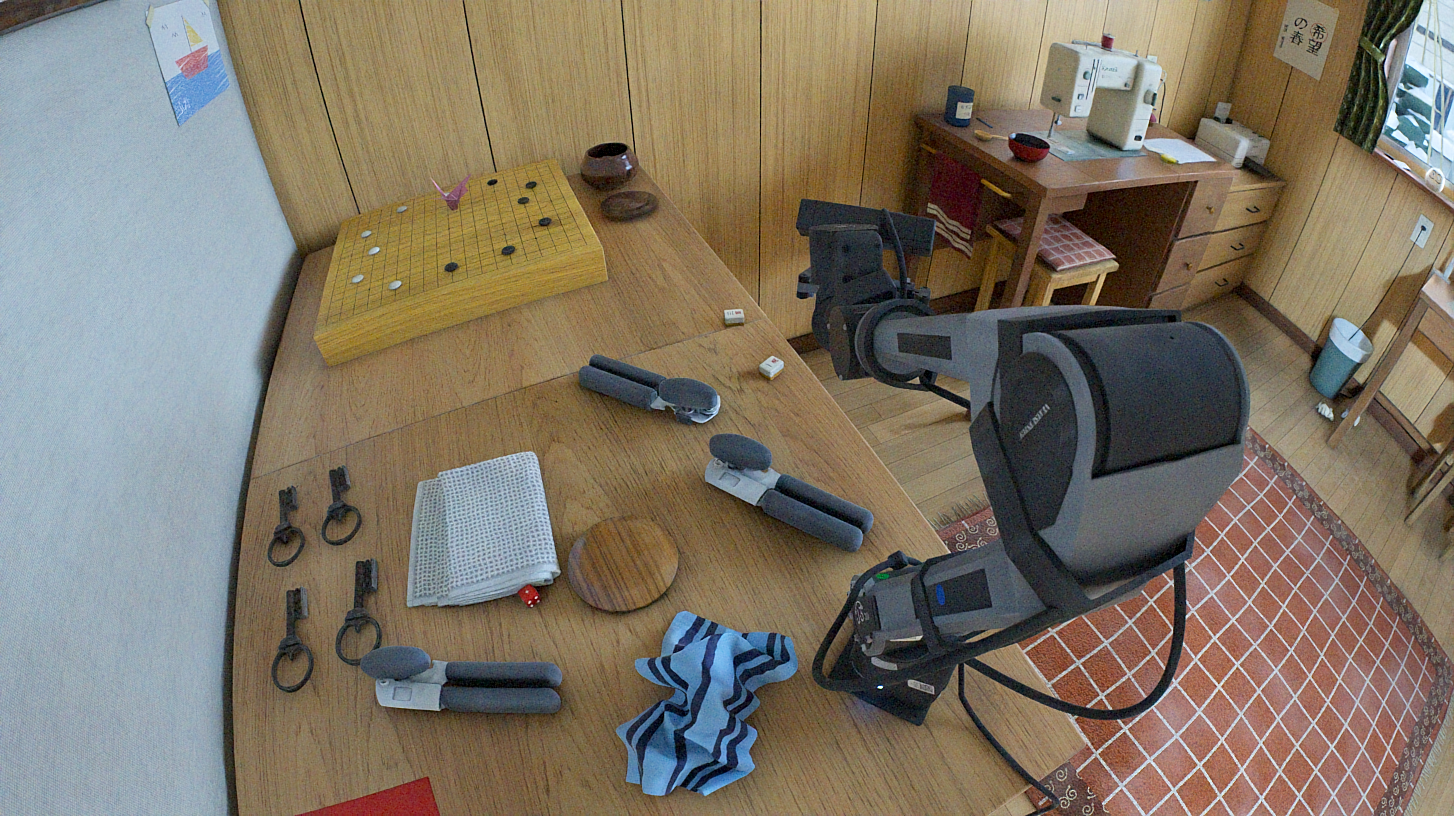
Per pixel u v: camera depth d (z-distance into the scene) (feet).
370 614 1.815
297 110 3.031
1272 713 3.420
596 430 2.419
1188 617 4.174
